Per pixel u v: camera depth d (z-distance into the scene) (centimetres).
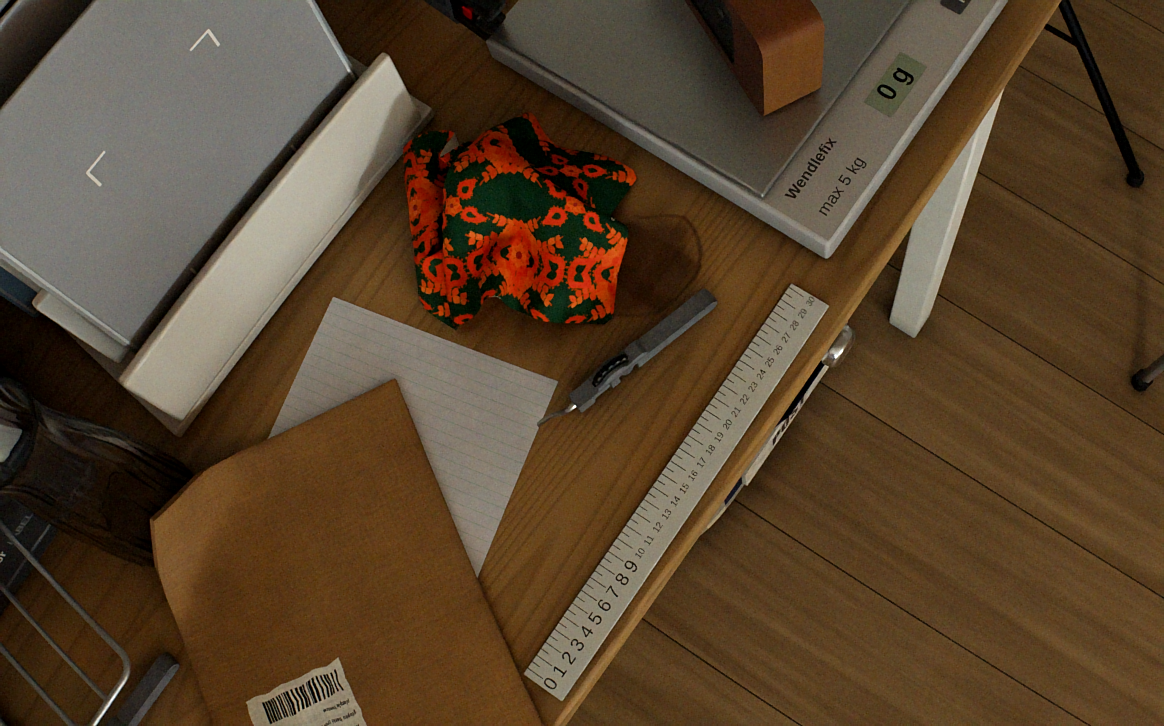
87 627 71.5
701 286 80.1
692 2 82.7
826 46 82.8
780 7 73.4
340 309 79.8
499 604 72.4
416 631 71.3
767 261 80.6
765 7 73.4
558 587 72.7
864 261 80.5
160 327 68.9
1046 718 137.8
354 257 81.3
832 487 149.3
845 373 154.9
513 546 73.7
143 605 72.1
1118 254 160.4
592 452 76.0
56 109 53.7
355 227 82.2
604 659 71.2
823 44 75.5
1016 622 142.4
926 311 150.3
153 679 69.0
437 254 77.7
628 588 72.5
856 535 147.0
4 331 79.7
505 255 77.5
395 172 83.7
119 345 75.9
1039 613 142.7
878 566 145.5
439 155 80.6
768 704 139.4
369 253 81.4
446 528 73.8
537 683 70.3
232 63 64.7
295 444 75.8
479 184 75.8
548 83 83.8
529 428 76.6
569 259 76.6
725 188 80.2
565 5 84.5
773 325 78.7
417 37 88.0
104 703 61.6
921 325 154.7
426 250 77.6
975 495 148.6
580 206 76.4
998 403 153.0
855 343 156.3
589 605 72.1
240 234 71.3
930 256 132.1
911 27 83.9
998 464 150.0
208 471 73.0
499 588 72.7
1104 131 167.5
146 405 75.9
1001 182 164.7
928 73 82.4
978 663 140.7
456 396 77.4
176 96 61.8
